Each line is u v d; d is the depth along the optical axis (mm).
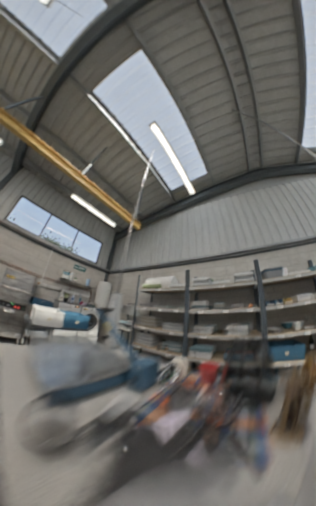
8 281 1518
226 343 1880
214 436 52
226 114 1793
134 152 2657
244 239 2556
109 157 2673
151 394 376
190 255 3164
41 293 2506
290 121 1360
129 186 3527
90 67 885
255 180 2893
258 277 1586
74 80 971
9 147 1571
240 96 1372
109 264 4703
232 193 3182
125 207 4285
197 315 2363
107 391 351
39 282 2466
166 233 3927
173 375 447
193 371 1699
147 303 2563
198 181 3451
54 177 2812
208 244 3001
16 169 1916
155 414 258
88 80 1087
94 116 1748
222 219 3071
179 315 2616
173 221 3980
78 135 2027
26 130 885
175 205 4018
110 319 1000
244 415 206
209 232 3140
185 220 3723
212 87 1326
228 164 2892
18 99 857
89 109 1609
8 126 664
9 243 1975
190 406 98
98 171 2990
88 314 2939
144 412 264
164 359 2160
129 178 3323
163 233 3999
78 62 707
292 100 965
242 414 213
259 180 2818
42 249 2718
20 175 2178
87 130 1988
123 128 2096
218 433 54
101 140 2258
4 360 255
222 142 2377
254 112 1570
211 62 903
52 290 2780
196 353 1640
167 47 739
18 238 2179
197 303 1994
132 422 59
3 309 1325
